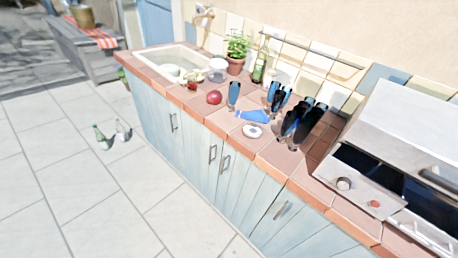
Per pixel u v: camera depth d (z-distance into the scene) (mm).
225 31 1234
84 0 2622
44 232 1134
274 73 1035
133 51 1241
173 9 1483
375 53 783
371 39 770
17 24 3488
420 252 512
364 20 756
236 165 861
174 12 1492
